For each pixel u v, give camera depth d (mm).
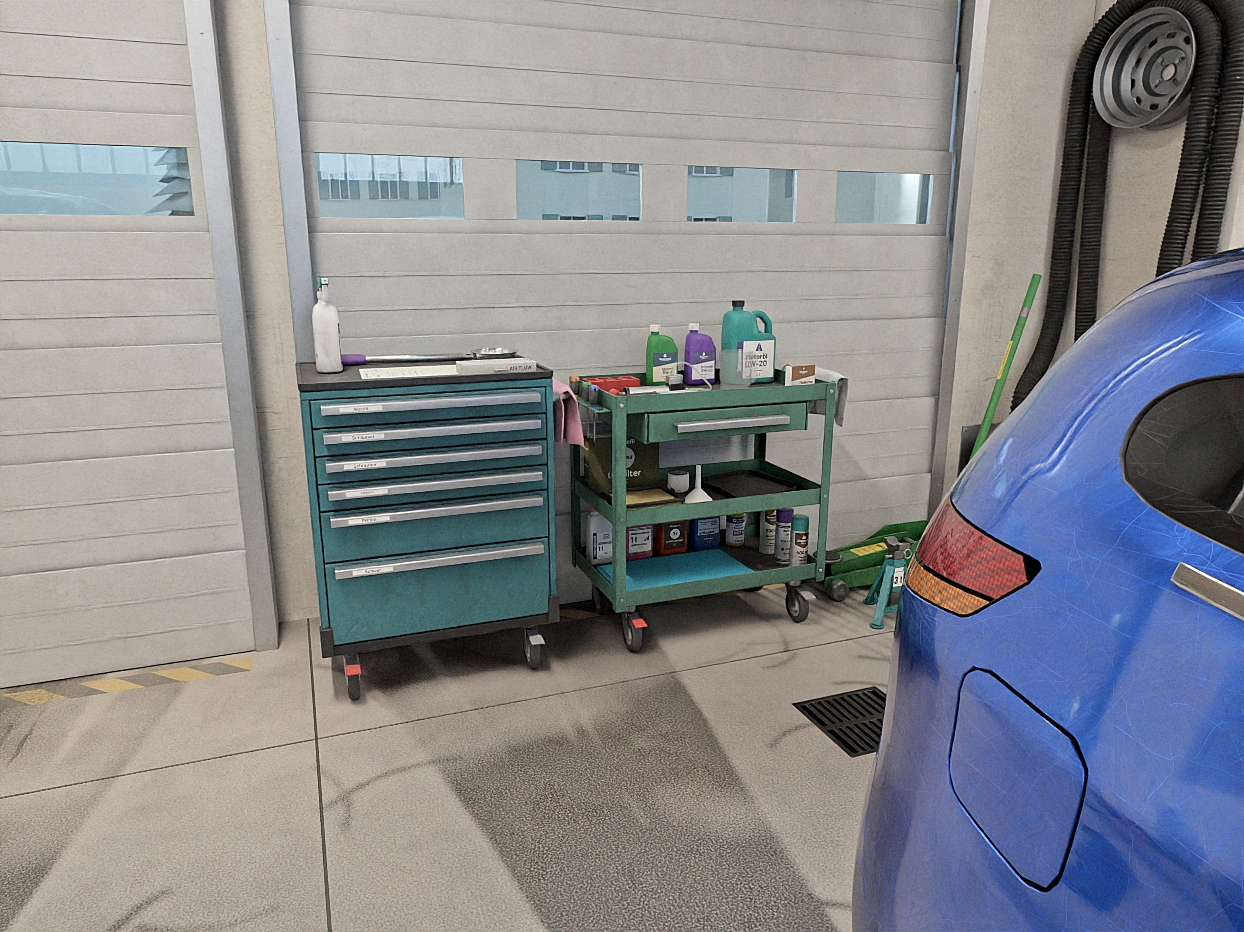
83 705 2536
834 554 3389
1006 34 3619
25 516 2565
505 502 2522
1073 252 3952
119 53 2467
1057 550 767
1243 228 3338
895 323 3546
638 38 2980
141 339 2610
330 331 2486
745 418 2768
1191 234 3472
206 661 2805
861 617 3136
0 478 2520
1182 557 670
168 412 2660
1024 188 3834
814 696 2584
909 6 3346
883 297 3523
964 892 809
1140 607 686
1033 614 776
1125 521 720
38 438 2552
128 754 2291
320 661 2805
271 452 2957
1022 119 3746
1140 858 644
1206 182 3313
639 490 2981
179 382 2652
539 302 3020
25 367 2499
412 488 2414
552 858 1900
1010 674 785
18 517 2559
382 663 2791
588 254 3043
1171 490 703
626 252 3091
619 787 2149
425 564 2478
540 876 1845
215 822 2019
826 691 2613
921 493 3740
